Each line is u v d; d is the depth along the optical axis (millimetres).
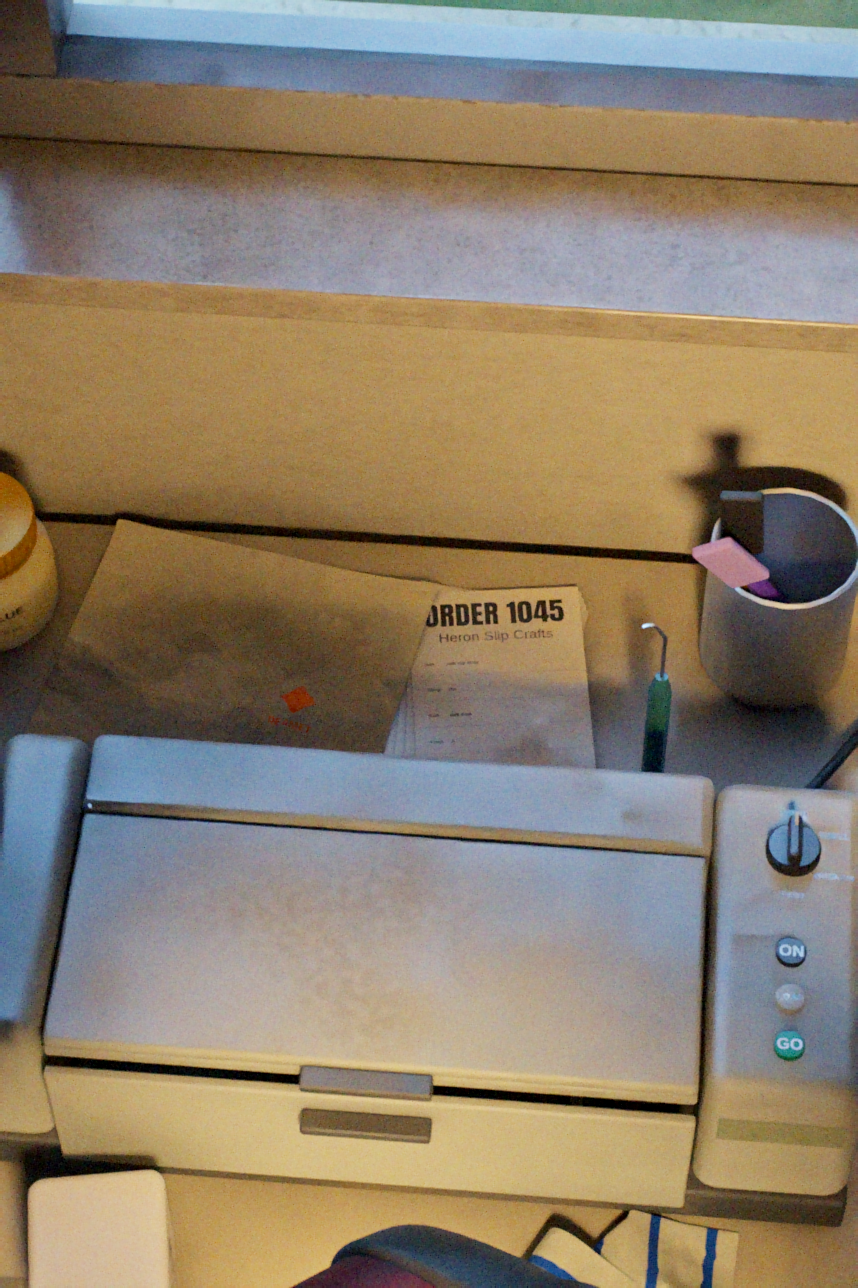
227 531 1697
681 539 1664
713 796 1401
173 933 1354
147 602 1633
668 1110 1415
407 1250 790
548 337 1537
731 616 1536
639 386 1561
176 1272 1401
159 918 1359
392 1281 783
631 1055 1315
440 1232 803
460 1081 1318
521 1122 1327
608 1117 1318
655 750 1508
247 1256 1405
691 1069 1311
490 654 1605
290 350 1563
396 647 1608
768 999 1331
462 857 1377
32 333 1571
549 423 1593
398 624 1617
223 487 1664
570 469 1623
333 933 1354
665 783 1400
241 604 1631
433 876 1371
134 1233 1343
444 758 1412
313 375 1578
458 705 1585
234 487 1663
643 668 1604
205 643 1616
